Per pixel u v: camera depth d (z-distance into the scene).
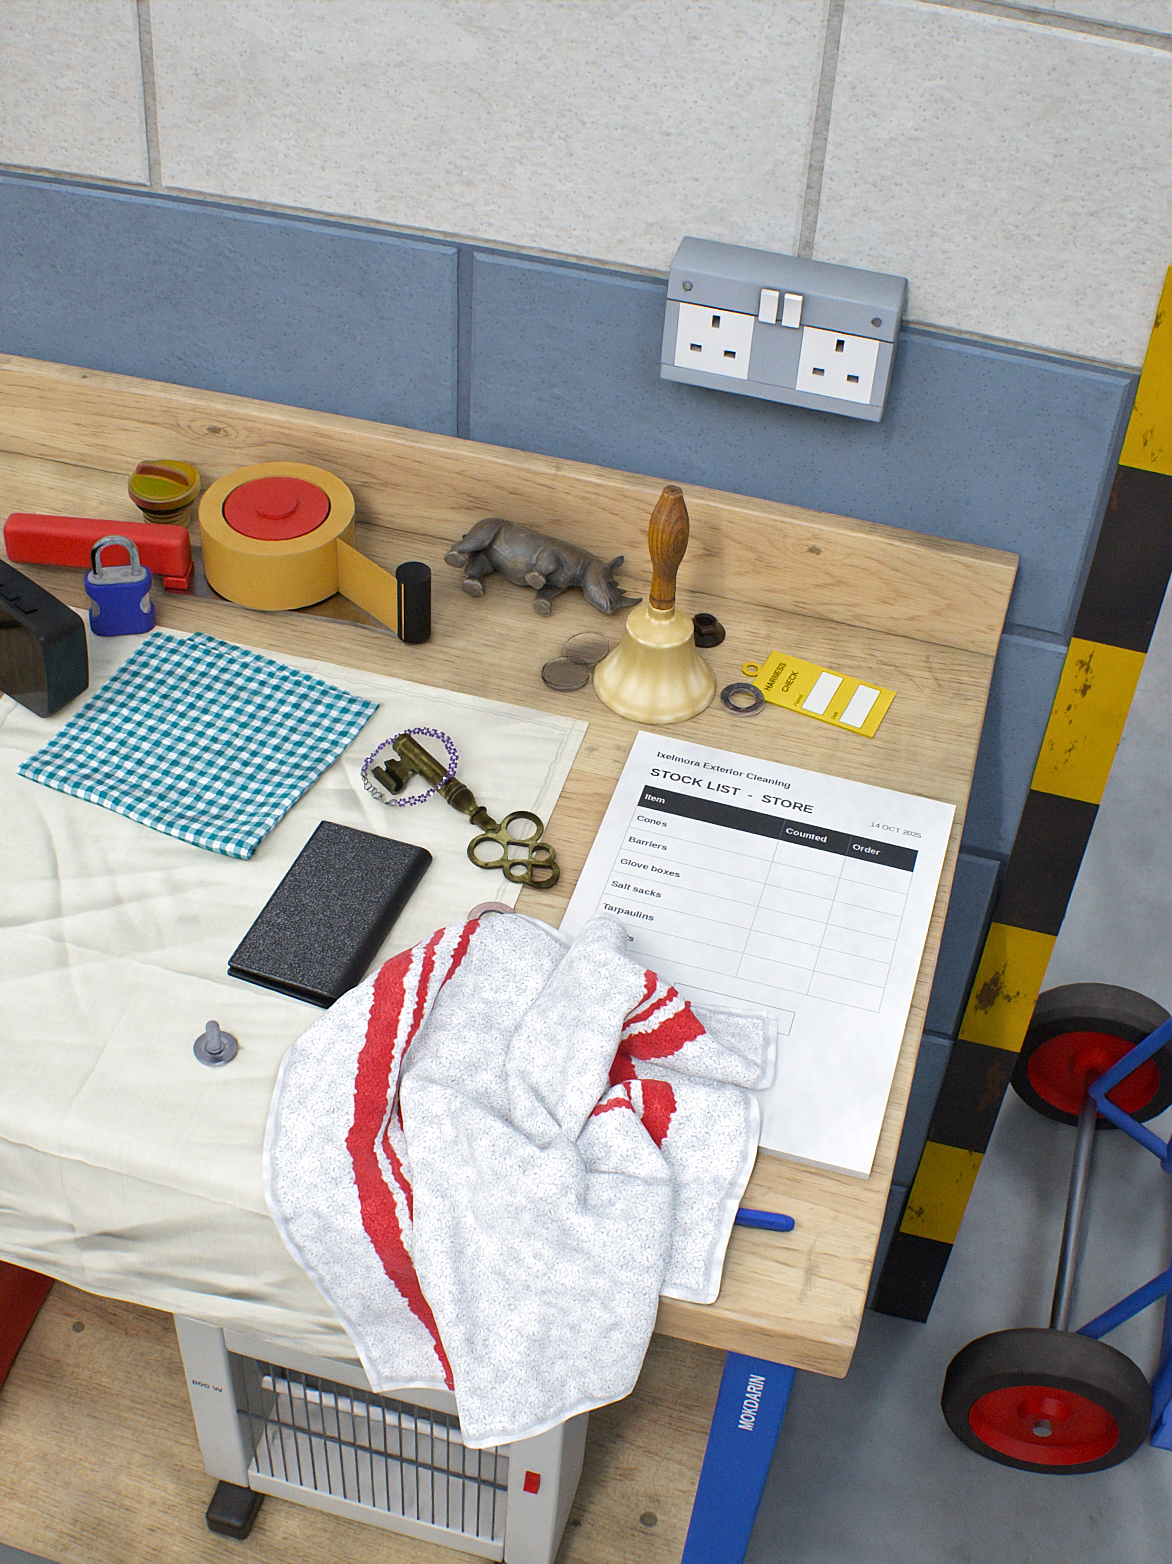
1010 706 1.492
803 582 1.425
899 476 1.385
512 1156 1.043
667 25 1.208
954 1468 1.945
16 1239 1.192
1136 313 1.251
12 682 1.331
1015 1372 1.823
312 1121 1.095
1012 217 1.231
